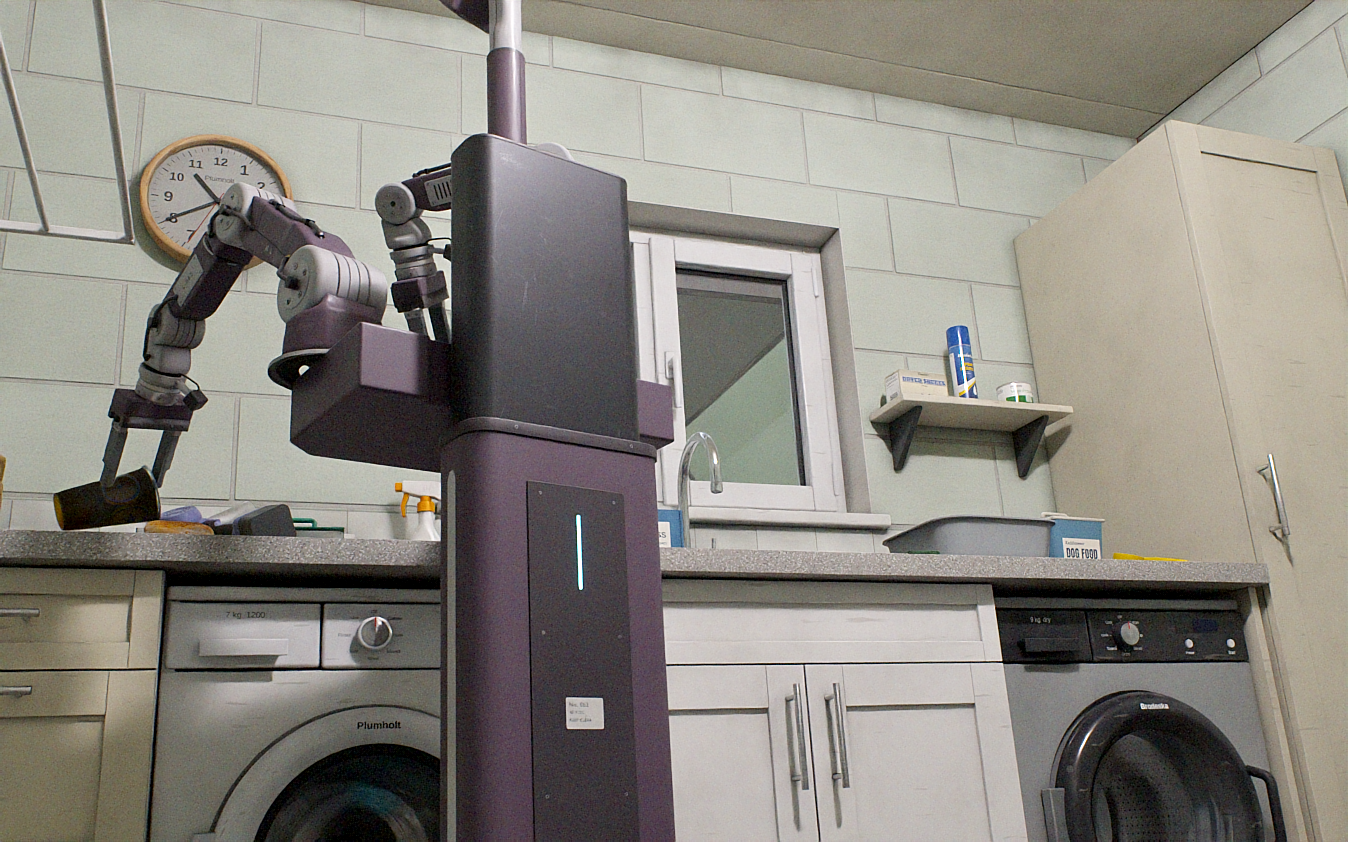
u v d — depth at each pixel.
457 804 1.186
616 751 1.264
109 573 1.692
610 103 2.946
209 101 2.588
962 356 2.942
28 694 1.576
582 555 1.308
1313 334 2.684
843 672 2.039
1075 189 3.407
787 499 2.882
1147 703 2.216
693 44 3.015
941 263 3.153
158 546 1.687
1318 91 2.961
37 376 2.294
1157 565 2.293
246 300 2.480
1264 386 2.581
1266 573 2.382
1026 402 2.939
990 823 2.049
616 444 1.379
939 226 3.190
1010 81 3.246
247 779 1.667
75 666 1.641
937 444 2.970
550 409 1.357
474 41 2.866
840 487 2.969
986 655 2.147
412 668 1.831
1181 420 2.646
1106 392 2.879
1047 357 3.097
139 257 2.431
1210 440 2.564
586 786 1.231
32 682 1.617
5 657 1.616
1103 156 3.488
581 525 1.318
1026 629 2.225
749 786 1.928
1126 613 2.315
